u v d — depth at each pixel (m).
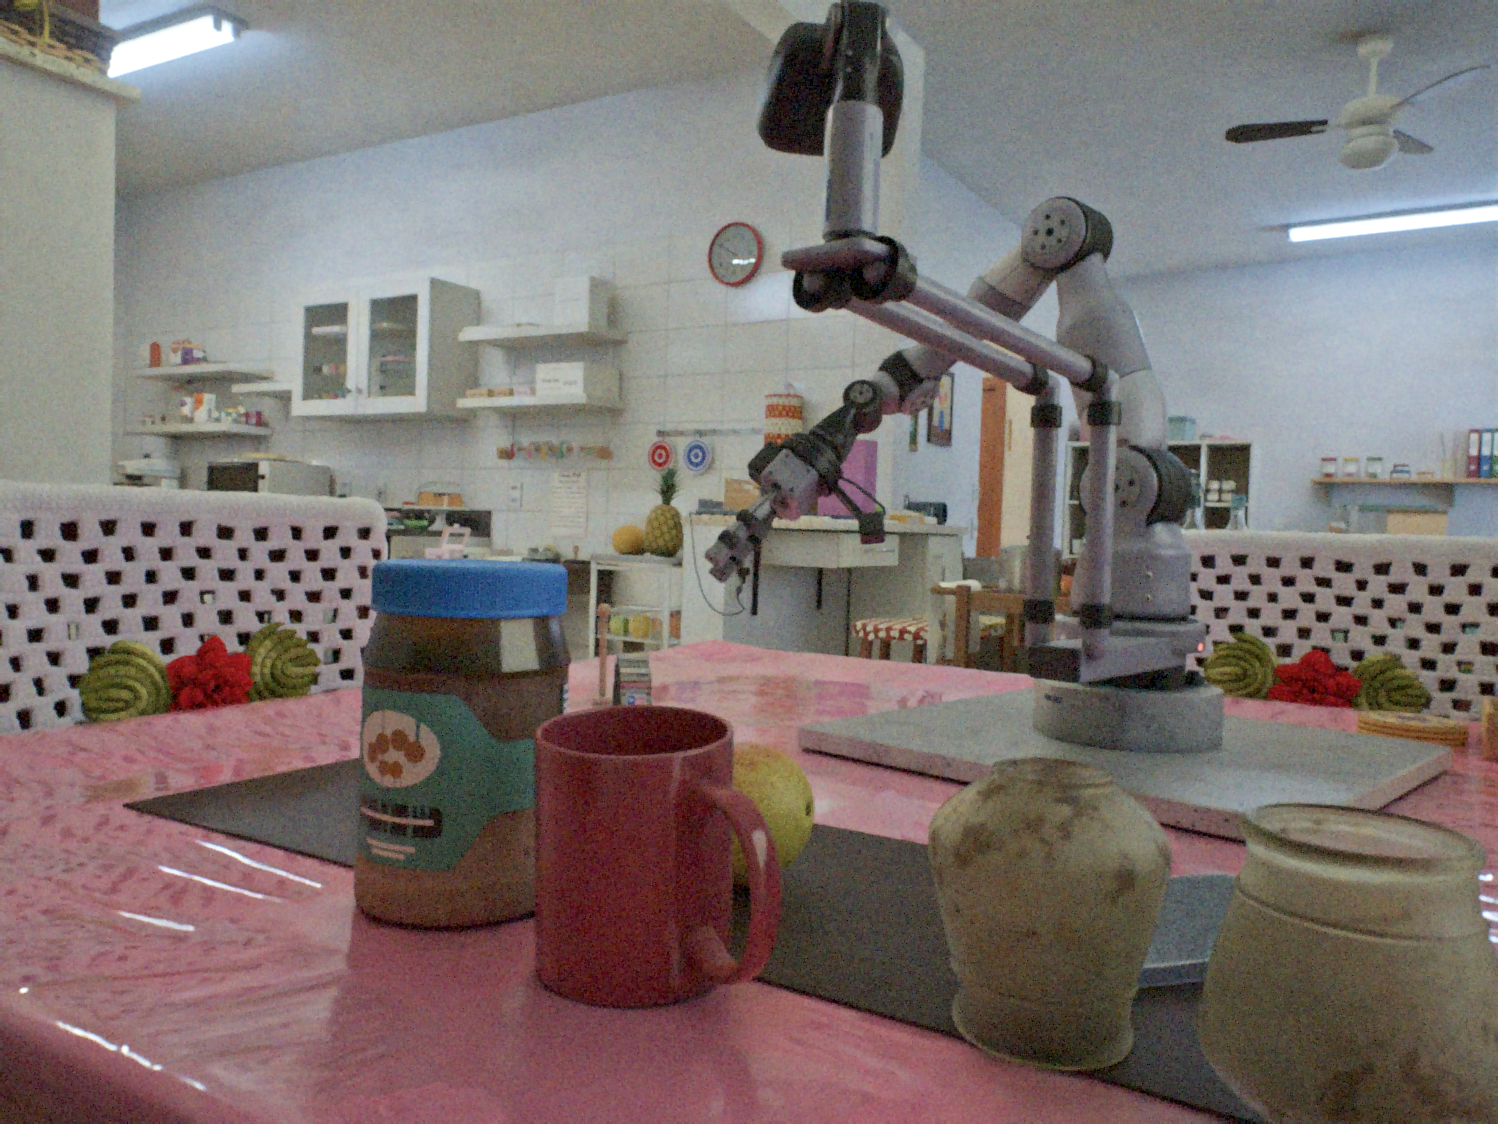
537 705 0.514
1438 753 0.923
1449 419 6.972
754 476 1.074
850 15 0.629
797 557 3.342
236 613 1.055
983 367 0.756
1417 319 7.062
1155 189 6.017
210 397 6.138
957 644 2.883
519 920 0.514
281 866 0.583
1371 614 1.270
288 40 4.528
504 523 5.276
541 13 4.187
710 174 4.672
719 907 0.441
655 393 4.816
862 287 0.645
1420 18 4.047
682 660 1.452
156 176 6.453
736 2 3.401
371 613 1.164
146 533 0.993
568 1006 0.425
